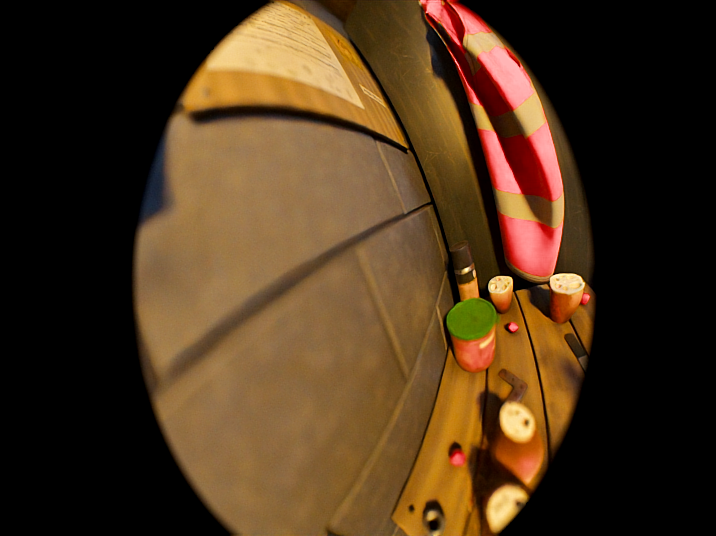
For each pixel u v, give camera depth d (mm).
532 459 57
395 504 141
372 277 182
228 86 63
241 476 52
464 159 319
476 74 164
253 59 78
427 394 244
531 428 71
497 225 320
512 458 76
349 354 140
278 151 113
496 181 231
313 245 131
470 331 231
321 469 94
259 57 83
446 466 147
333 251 149
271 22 89
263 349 88
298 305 113
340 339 136
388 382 173
